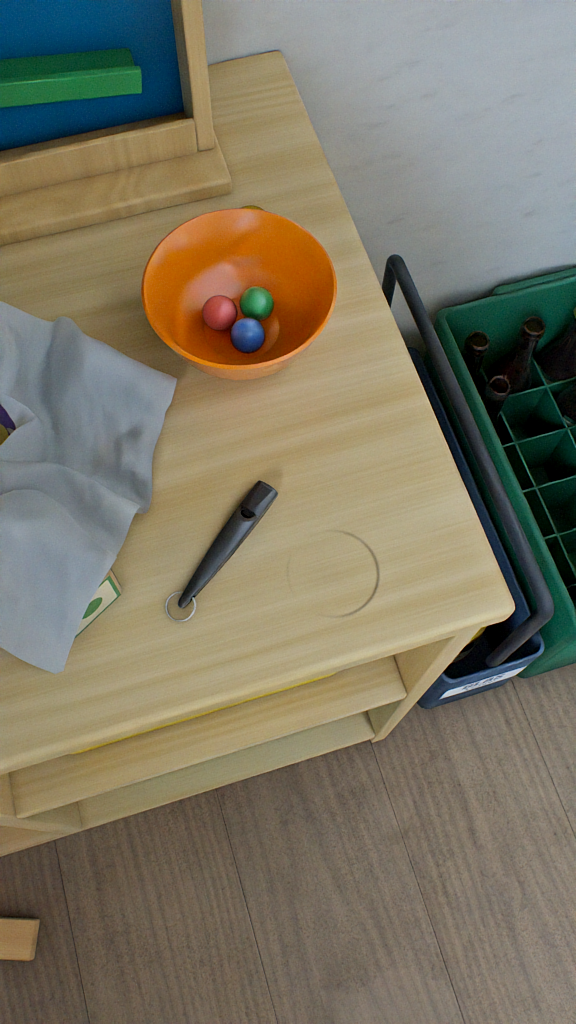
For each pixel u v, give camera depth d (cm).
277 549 47.9
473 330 103.3
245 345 50.3
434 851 97.8
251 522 47.4
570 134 81.6
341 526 48.5
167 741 71.5
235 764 95.6
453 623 46.4
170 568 47.4
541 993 92.5
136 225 56.5
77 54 51.8
